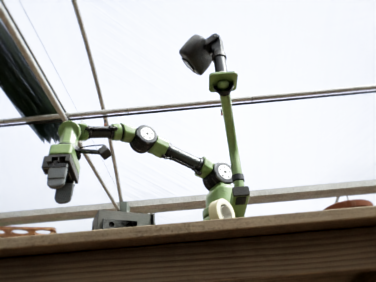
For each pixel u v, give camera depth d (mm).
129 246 633
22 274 617
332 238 616
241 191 862
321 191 3699
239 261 606
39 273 616
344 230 622
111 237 602
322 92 2308
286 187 3734
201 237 618
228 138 935
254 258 607
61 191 861
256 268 598
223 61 837
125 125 1011
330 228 623
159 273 603
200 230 598
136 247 630
